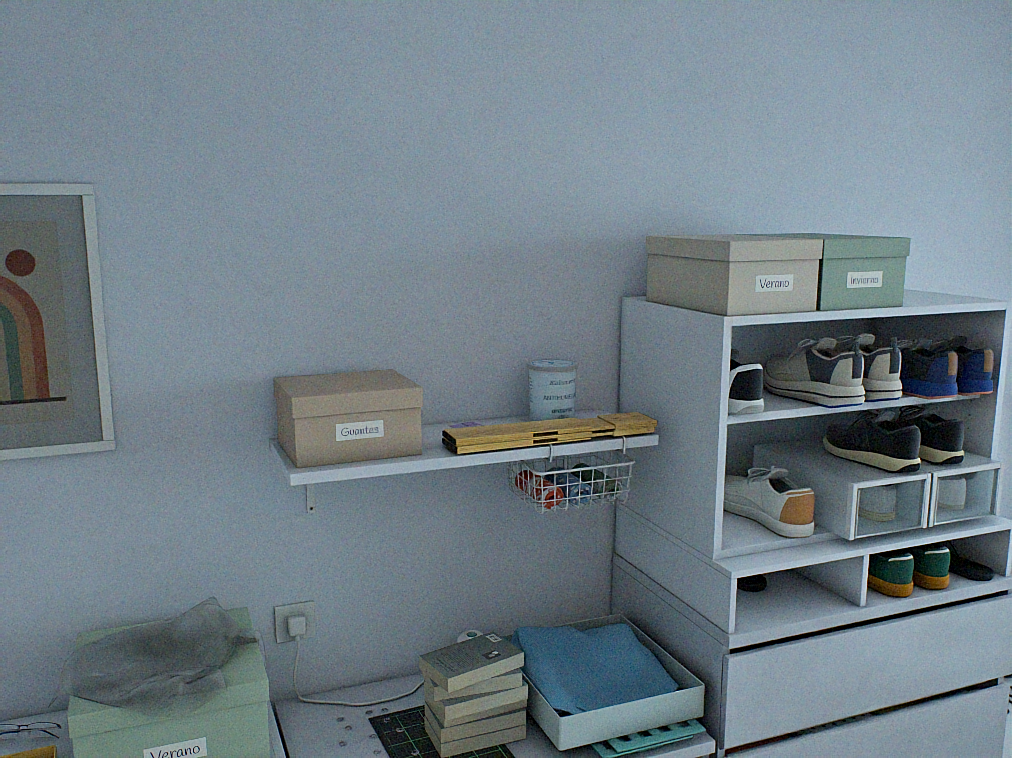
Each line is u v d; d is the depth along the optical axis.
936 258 2.482
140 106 1.694
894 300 1.918
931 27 2.338
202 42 1.714
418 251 1.940
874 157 2.344
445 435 1.812
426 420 2.014
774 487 2.071
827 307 1.858
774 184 2.245
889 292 1.909
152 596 1.860
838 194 2.322
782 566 1.835
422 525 2.055
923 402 2.049
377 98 1.852
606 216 2.090
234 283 1.812
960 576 2.094
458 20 1.885
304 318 1.875
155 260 1.750
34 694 1.808
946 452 2.002
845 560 1.967
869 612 1.935
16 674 1.789
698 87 2.119
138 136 1.701
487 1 1.900
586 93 2.018
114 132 1.685
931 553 2.009
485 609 2.154
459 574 2.112
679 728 1.829
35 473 1.738
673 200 2.148
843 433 2.070
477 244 1.986
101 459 1.777
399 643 2.086
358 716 1.924
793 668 1.882
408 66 1.863
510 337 2.054
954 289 2.526
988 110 2.458
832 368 1.905
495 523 2.123
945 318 2.187
